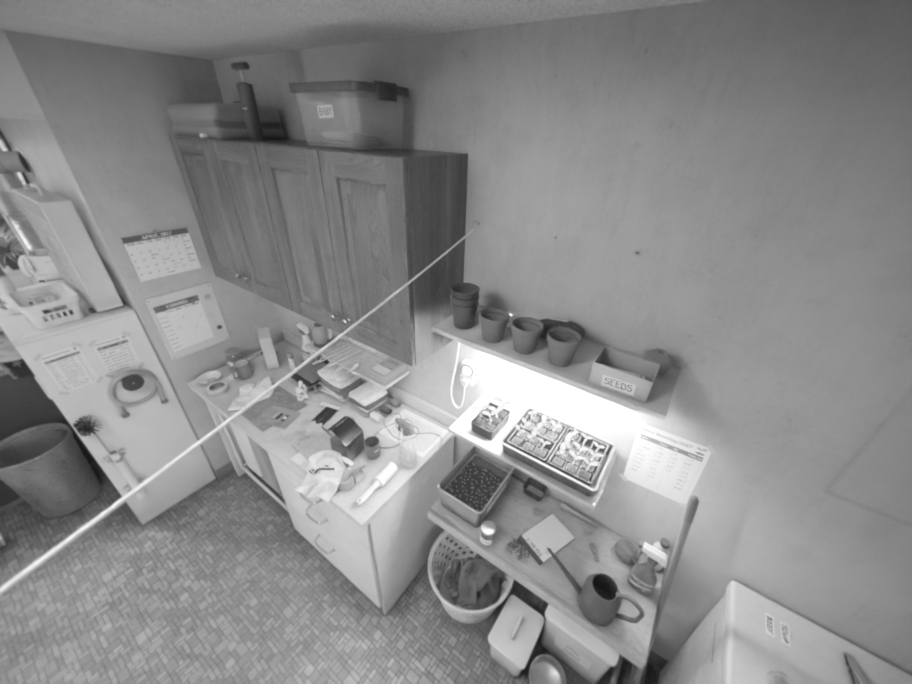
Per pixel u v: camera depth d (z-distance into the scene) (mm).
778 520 1117
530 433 1371
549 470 1246
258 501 2415
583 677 1681
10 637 1749
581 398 1350
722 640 1177
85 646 1729
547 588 1325
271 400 1995
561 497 1631
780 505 1096
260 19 1027
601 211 1046
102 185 1608
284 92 1586
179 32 1222
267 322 2459
